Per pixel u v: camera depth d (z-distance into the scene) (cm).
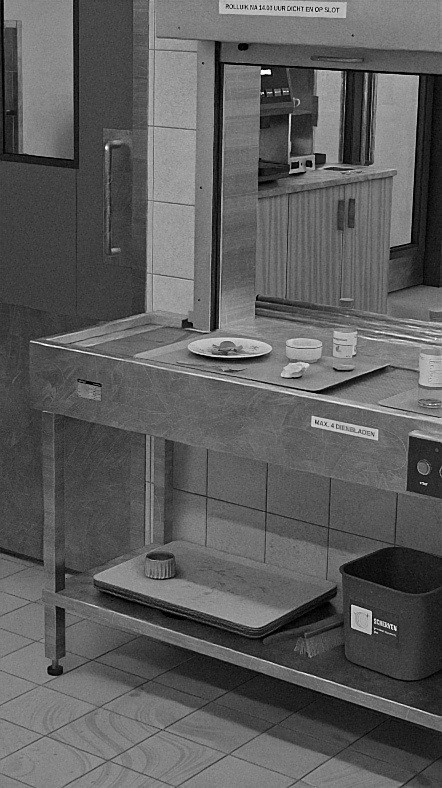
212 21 381.3
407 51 368.9
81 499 472.9
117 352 393.3
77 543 477.5
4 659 421.8
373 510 404.1
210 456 432.9
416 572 378.2
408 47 351.2
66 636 437.3
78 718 389.7
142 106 422.5
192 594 398.7
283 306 453.7
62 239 457.3
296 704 399.1
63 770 363.5
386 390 362.0
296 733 383.8
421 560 376.7
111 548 469.5
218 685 408.9
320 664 366.6
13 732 381.3
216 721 389.1
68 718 389.0
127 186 438.6
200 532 440.4
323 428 345.2
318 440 346.6
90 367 382.9
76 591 407.1
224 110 407.2
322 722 389.7
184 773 363.3
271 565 416.2
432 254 949.6
